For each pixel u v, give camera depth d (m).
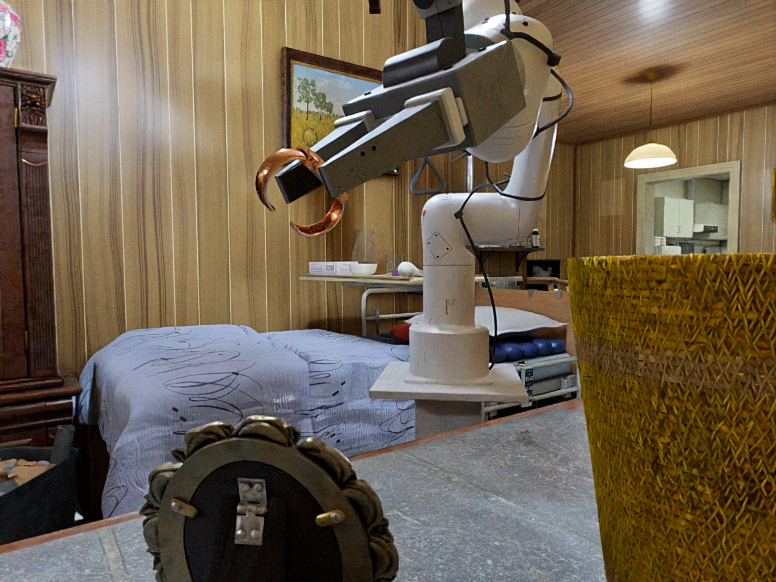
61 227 2.073
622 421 0.208
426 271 0.797
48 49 2.023
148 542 0.214
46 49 2.020
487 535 0.332
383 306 2.995
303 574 0.204
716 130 5.821
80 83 2.089
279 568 0.190
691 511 0.190
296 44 2.617
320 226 0.336
